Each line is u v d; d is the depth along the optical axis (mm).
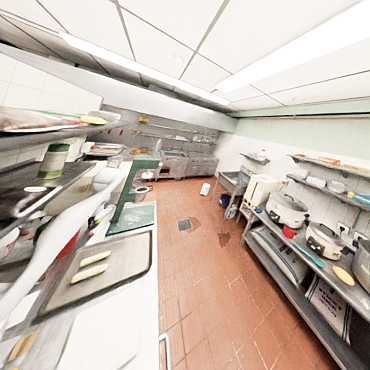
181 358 717
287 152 1987
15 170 562
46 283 481
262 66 1091
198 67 1442
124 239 708
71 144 961
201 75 1638
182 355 727
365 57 843
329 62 954
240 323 898
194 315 891
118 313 436
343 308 955
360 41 739
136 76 2221
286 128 2128
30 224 662
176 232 1548
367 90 1218
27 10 1060
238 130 3276
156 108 2224
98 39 1282
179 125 3427
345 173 1350
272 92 1720
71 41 1334
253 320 926
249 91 1851
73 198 900
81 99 898
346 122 1489
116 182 532
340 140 1486
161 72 1805
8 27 1412
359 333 871
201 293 1019
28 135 256
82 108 948
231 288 1093
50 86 622
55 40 1495
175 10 780
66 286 483
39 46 1767
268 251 1336
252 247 1393
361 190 1237
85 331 388
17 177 519
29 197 392
